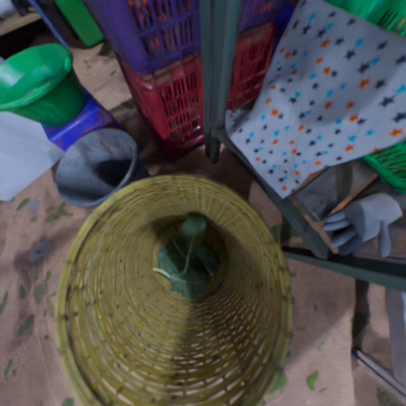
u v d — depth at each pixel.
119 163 0.526
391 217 0.253
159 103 0.383
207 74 0.274
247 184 0.567
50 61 0.375
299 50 0.231
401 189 0.263
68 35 1.113
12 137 0.495
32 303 0.476
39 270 0.513
